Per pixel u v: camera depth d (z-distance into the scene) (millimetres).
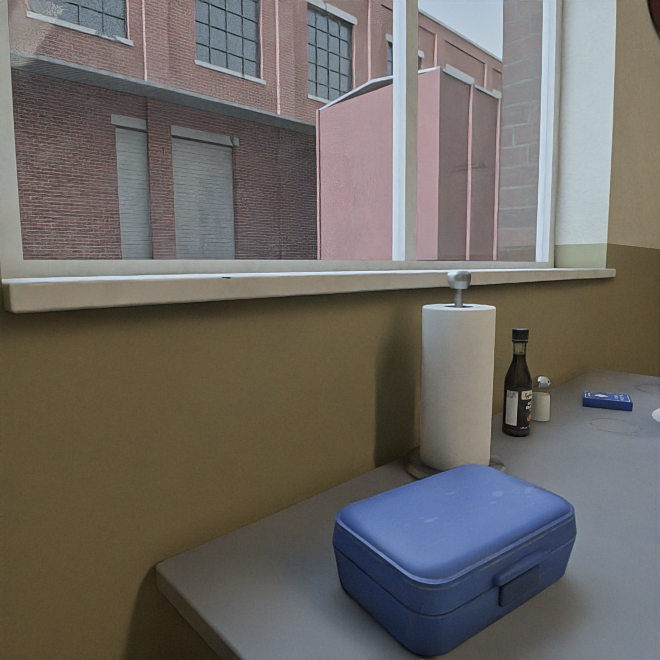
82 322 423
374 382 710
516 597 380
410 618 345
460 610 346
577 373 1311
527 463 705
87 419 433
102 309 434
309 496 639
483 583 359
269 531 530
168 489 496
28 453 402
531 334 1076
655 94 1645
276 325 575
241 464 557
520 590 382
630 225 1545
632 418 903
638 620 382
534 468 687
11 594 400
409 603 343
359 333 677
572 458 720
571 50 1401
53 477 417
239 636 375
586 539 503
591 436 812
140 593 483
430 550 366
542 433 831
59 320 410
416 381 783
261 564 470
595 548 486
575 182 1436
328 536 519
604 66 1342
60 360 413
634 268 1620
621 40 1350
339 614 399
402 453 775
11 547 398
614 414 930
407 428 778
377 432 726
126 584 472
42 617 419
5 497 392
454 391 634
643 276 1713
